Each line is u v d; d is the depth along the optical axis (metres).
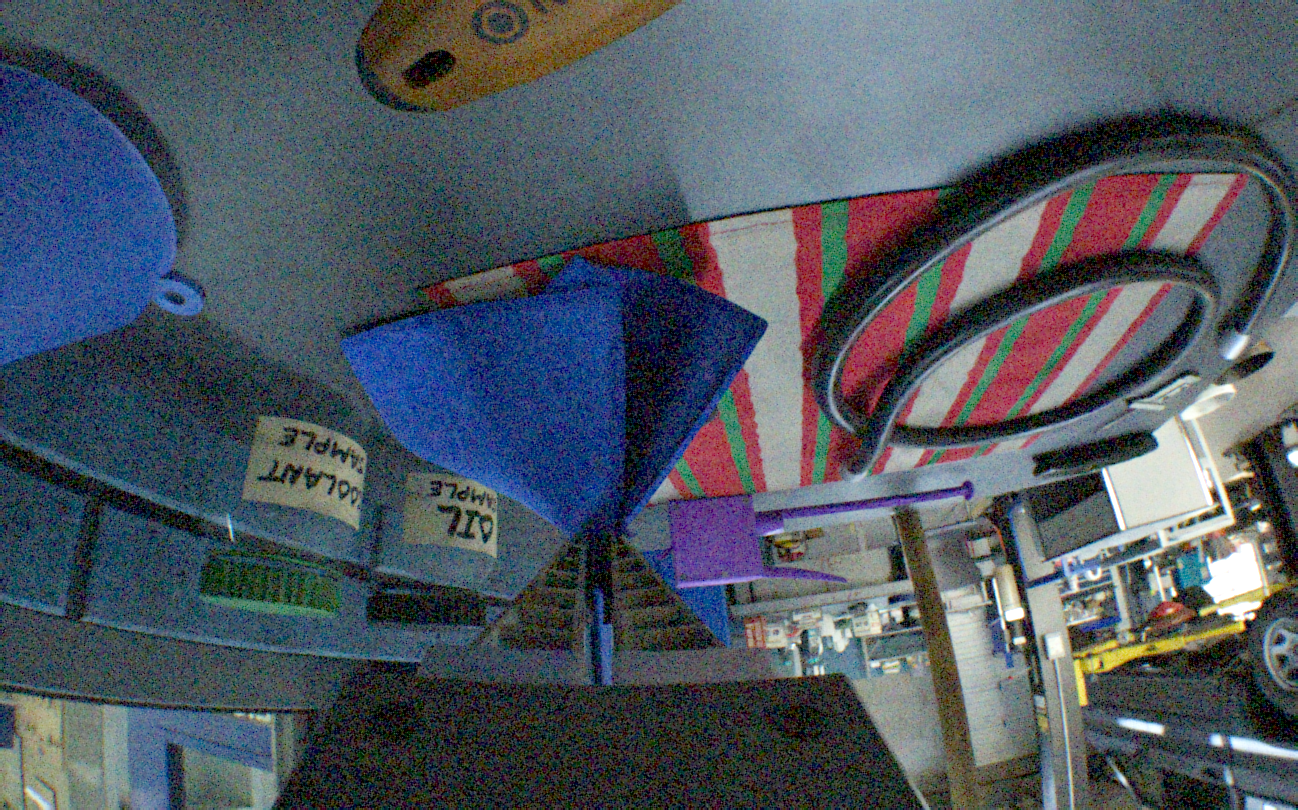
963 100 0.114
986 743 6.718
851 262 0.172
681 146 0.130
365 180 0.128
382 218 0.142
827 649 8.238
